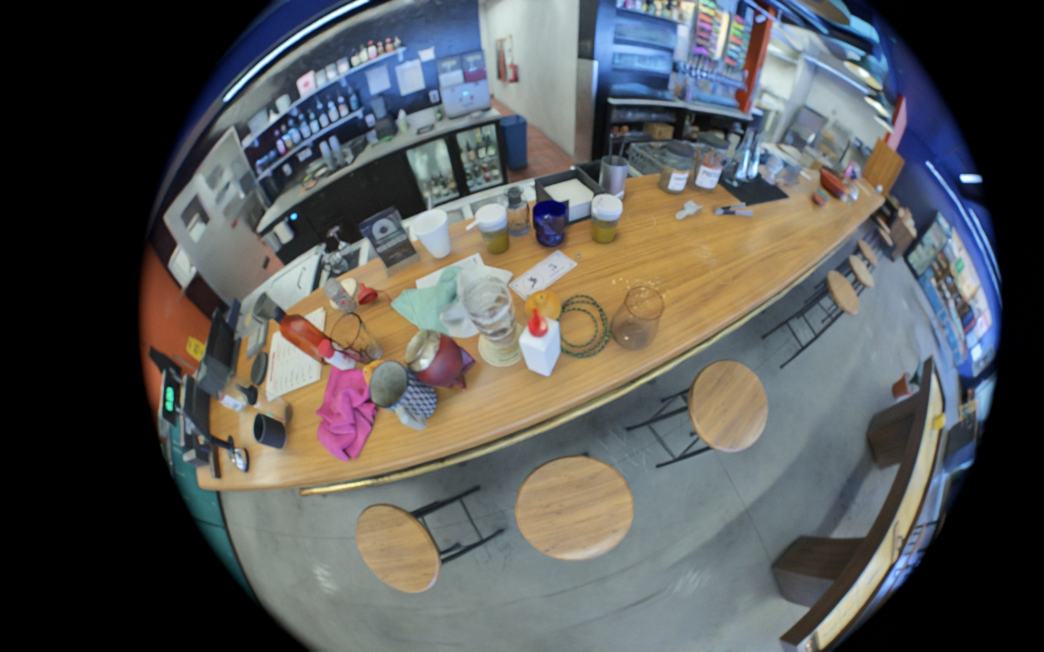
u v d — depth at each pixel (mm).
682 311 568
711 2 1228
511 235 688
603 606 801
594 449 1343
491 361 495
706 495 1162
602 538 539
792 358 1470
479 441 427
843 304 988
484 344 514
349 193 1631
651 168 1362
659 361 514
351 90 1200
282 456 313
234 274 1270
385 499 1071
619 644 603
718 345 1694
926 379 640
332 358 405
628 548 1020
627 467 1285
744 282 623
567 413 1240
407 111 1763
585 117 2367
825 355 1621
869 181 1984
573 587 883
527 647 586
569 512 583
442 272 594
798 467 1163
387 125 1602
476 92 1739
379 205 1896
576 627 707
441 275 584
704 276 627
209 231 744
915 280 2519
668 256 659
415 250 638
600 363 501
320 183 1381
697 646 488
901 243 2280
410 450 392
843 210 1025
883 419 1031
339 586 550
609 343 524
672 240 694
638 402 1491
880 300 2022
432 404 425
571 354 502
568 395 467
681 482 1220
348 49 879
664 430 1395
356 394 402
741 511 1072
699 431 708
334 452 345
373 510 514
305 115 1102
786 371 1567
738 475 1206
